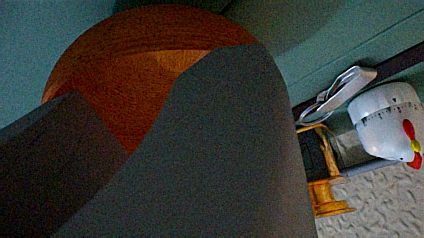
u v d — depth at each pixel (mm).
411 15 193
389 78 280
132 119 189
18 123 84
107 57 92
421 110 273
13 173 70
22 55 159
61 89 132
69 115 92
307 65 227
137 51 92
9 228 68
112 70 164
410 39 218
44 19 138
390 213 410
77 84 146
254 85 53
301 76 243
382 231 414
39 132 78
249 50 76
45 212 77
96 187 95
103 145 107
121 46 92
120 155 117
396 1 174
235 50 79
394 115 271
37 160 76
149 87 187
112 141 115
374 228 422
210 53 83
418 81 301
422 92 335
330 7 168
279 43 193
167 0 142
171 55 170
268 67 62
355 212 446
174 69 184
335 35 196
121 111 182
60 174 83
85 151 94
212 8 152
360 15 180
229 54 77
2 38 145
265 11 162
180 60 176
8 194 69
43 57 163
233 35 106
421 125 266
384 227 413
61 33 149
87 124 101
